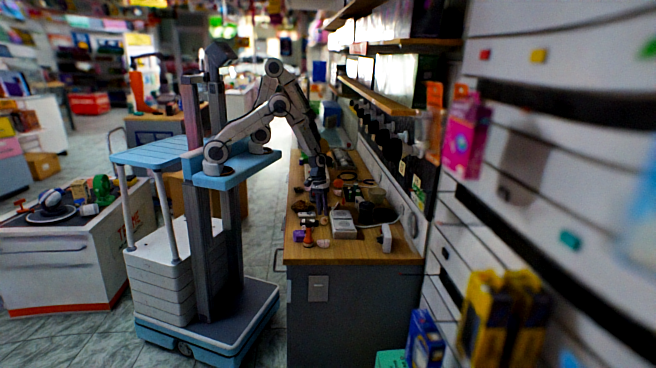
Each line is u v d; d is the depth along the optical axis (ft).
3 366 6.420
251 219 11.581
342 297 4.560
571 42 2.043
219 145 4.599
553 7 2.194
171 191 10.637
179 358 6.388
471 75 3.237
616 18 1.884
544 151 2.220
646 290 1.672
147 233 9.220
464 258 3.260
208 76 5.096
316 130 5.965
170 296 5.910
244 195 11.398
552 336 2.162
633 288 1.712
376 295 4.576
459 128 2.417
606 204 1.803
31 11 34.573
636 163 1.684
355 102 8.230
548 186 2.183
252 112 4.608
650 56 1.661
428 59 3.573
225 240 6.912
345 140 10.381
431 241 4.041
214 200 10.093
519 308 2.087
